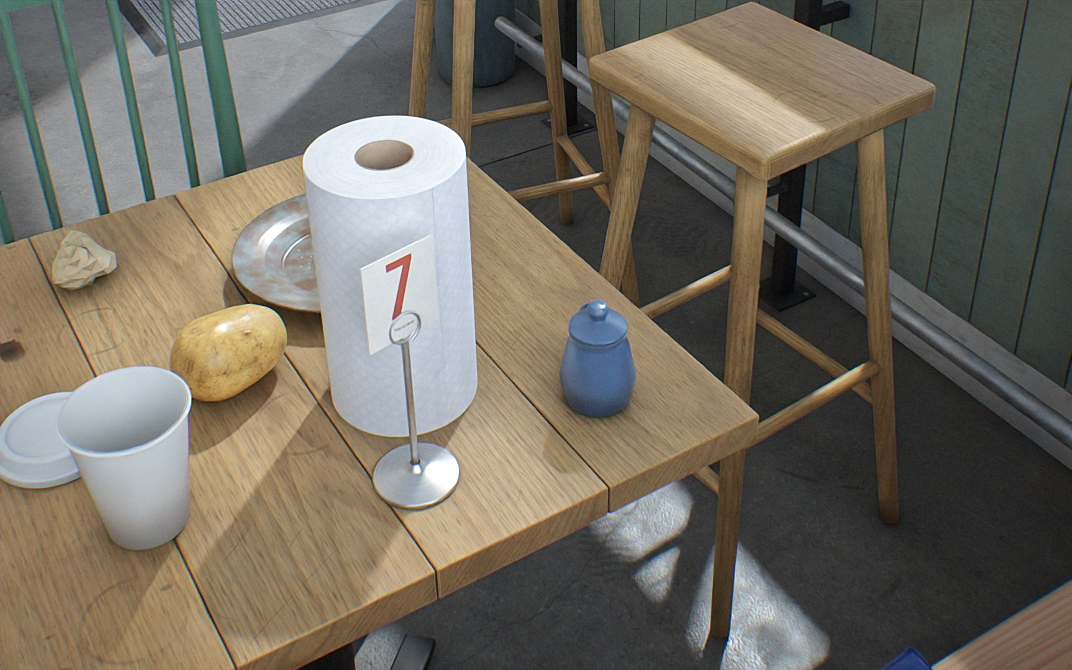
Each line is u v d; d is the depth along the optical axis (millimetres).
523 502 975
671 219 2625
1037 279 1952
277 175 1397
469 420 1055
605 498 990
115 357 1134
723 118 1488
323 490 990
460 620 1771
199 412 1070
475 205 1337
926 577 1819
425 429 1041
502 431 1043
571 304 1187
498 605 1791
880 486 1876
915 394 2151
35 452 1009
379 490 983
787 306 2360
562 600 1797
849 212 2301
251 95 3135
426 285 928
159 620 887
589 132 2943
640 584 1818
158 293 1215
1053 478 1979
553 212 2656
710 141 1477
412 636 1720
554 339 1144
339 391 1045
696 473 1699
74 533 957
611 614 1774
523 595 1806
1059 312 1931
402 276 908
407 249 901
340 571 921
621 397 1044
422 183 945
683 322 2331
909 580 1815
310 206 972
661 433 1037
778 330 1948
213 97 1777
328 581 913
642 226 2604
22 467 997
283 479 1001
